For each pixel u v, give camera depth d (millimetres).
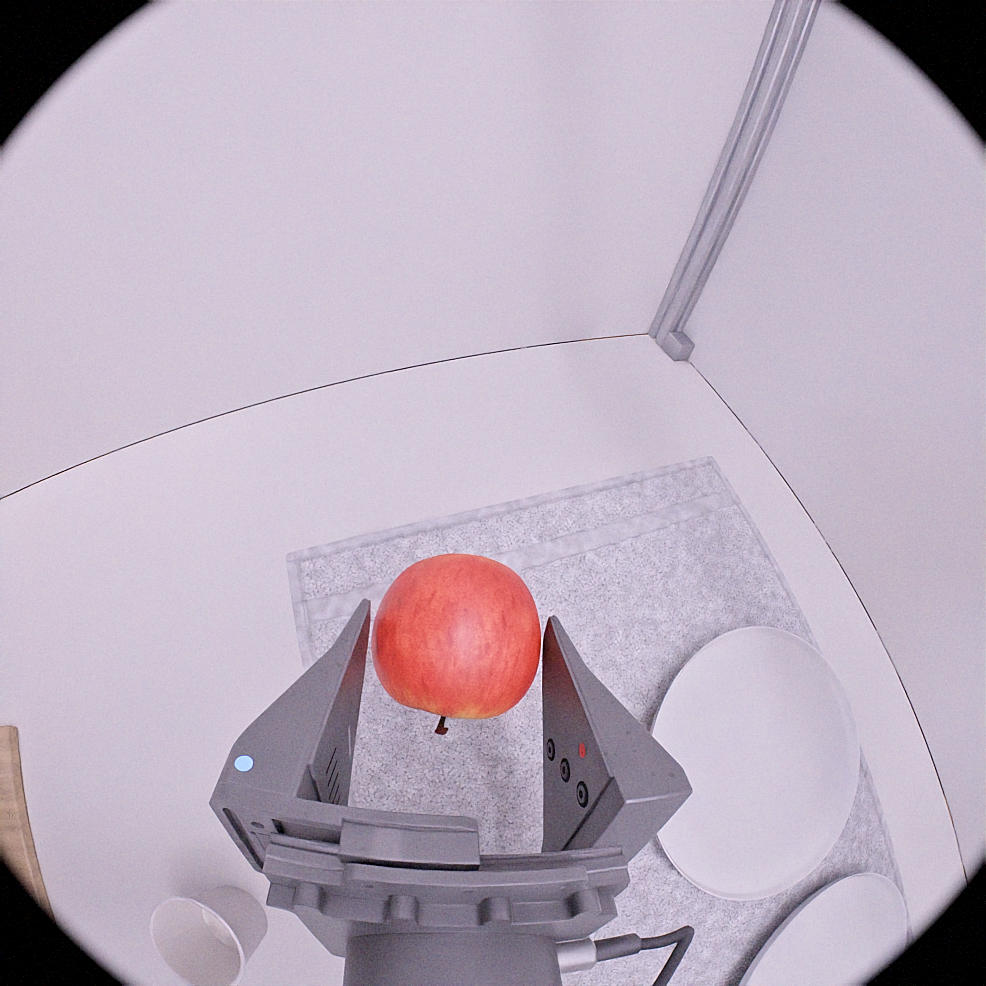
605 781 92
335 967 153
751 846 208
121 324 244
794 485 403
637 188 329
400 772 232
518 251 356
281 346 342
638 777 90
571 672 126
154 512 305
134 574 273
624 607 311
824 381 333
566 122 256
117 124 130
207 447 347
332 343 365
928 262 192
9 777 146
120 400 295
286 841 67
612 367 470
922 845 194
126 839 167
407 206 282
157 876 159
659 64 218
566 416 416
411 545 319
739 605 322
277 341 336
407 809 220
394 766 234
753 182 315
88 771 184
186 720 226
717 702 268
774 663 285
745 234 354
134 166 160
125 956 111
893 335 249
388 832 71
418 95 208
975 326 174
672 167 315
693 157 308
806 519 388
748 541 358
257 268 272
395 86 197
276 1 115
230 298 281
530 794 233
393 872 61
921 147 147
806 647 283
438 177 270
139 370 285
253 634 268
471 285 372
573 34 188
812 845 200
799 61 190
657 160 305
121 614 254
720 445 426
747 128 265
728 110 263
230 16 111
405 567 309
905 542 283
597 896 67
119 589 264
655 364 487
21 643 215
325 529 320
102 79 100
